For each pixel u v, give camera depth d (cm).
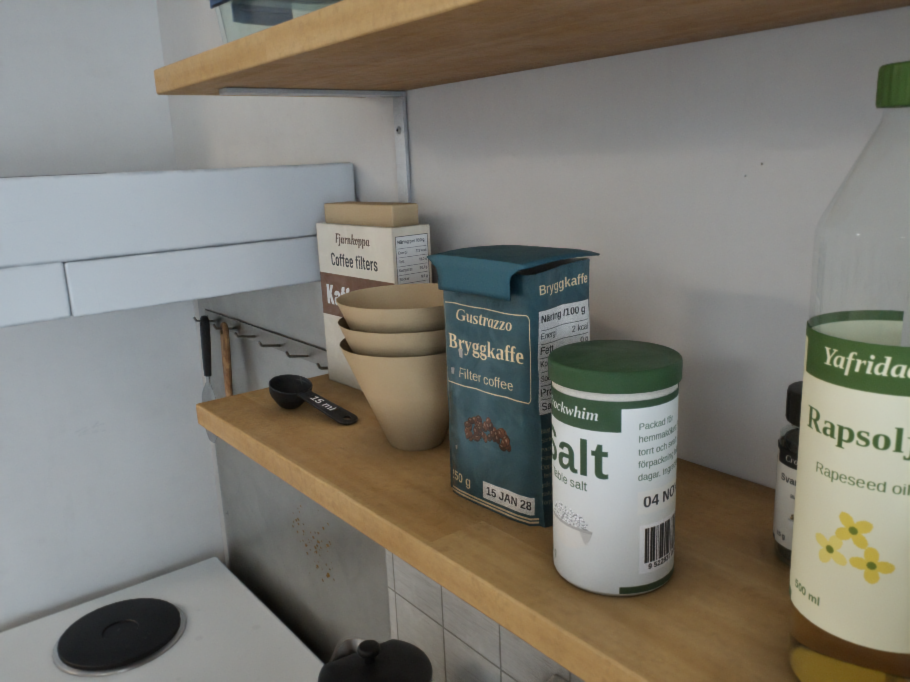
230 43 55.8
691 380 56.4
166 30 126.4
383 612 100.5
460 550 45.9
